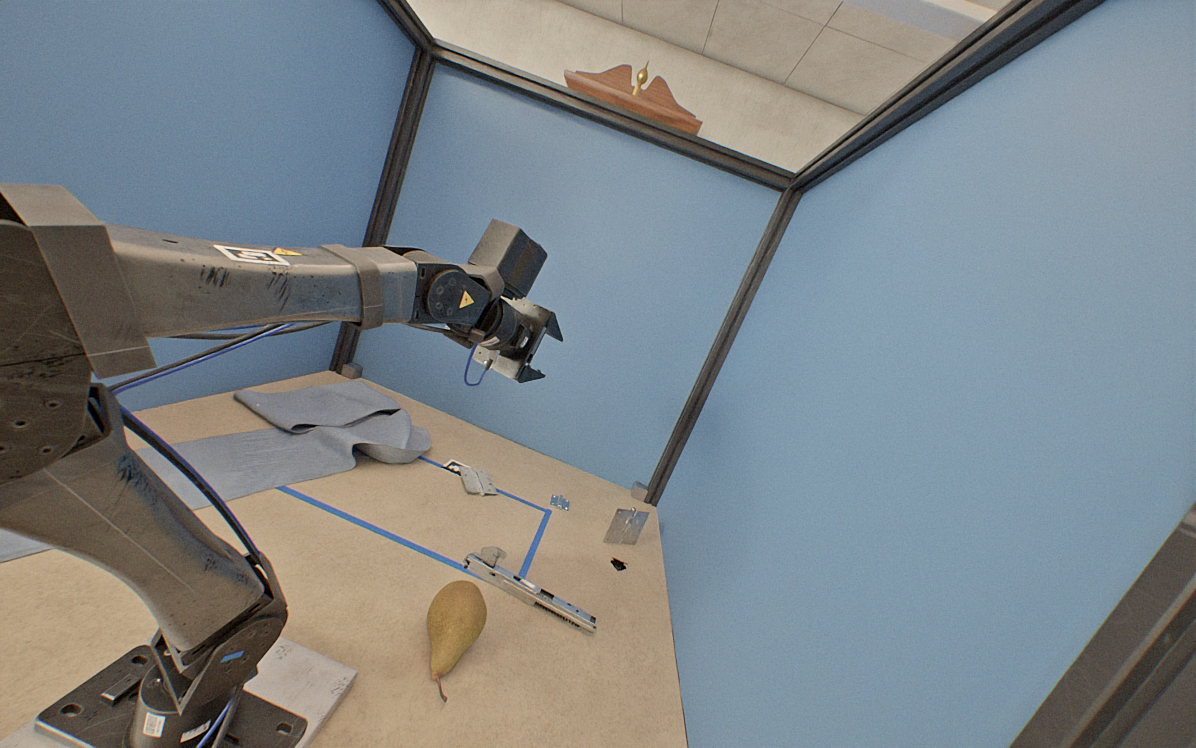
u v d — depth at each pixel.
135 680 0.356
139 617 0.433
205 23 0.604
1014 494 0.272
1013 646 0.240
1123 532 0.214
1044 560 0.242
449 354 1.181
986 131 0.439
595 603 0.704
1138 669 0.168
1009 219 0.364
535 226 1.096
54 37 0.476
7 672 0.357
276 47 0.711
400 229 1.138
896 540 0.346
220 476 0.654
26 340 0.172
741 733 0.437
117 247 0.189
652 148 1.034
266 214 0.815
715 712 0.497
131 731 0.324
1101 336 0.259
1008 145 0.400
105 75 0.527
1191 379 0.212
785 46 1.213
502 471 1.012
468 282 0.364
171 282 0.207
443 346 1.179
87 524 0.218
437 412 1.194
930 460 0.344
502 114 1.060
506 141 1.070
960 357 0.356
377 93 0.963
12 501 0.190
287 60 0.737
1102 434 0.239
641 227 1.067
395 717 0.434
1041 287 0.310
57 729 0.318
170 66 0.585
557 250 1.100
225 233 0.752
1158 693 0.164
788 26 1.137
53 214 0.173
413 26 0.937
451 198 1.109
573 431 1.176
